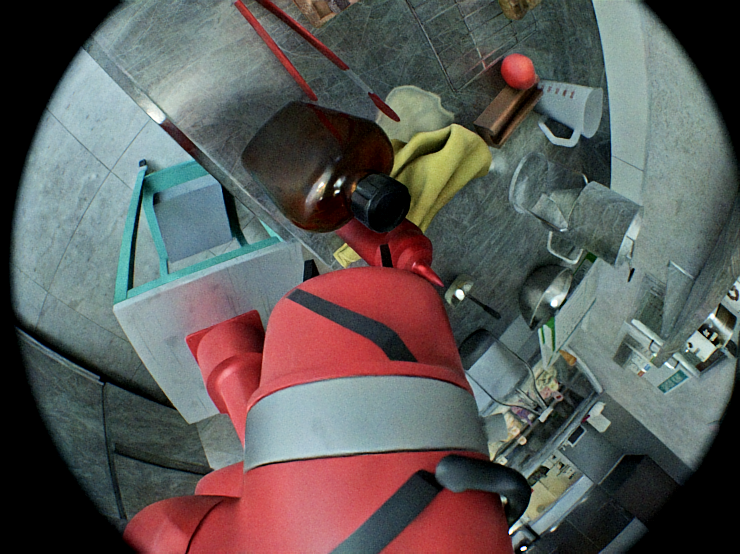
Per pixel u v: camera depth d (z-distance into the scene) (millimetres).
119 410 1000
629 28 322
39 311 809
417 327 109
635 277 933
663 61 337
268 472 67
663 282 797
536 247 826
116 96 727
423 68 386
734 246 261
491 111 473
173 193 809
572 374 2621
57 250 803
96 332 1050
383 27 326
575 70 535
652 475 1993
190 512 63
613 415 2373
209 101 272
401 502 55
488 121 468
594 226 495
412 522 54
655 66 363
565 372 2642
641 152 529
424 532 52
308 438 69
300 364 100
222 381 431
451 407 81
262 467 69
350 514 55
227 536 56
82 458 649
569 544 2766
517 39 427
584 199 508
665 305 673
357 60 336
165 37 205
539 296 791
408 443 68
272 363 108
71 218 805
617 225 459
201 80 255
